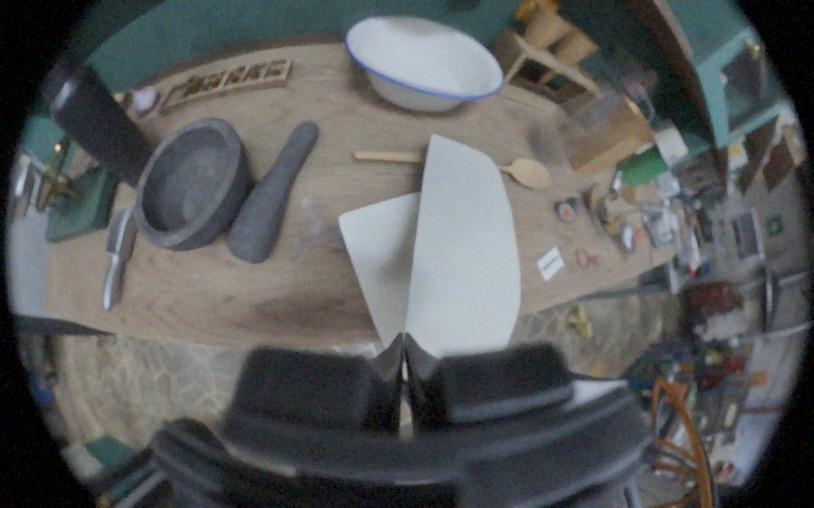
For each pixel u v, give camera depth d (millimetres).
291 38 283
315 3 232
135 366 582
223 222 157
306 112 253
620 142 251
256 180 220
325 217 231
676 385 741
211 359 800
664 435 475
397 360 82
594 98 322
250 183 216
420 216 166
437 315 176
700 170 781
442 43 301
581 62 362
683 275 628
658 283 639
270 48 267
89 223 96
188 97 194
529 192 311
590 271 314
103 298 99
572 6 217
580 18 239
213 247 191
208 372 775
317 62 279
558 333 1320
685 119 330
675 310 2108
